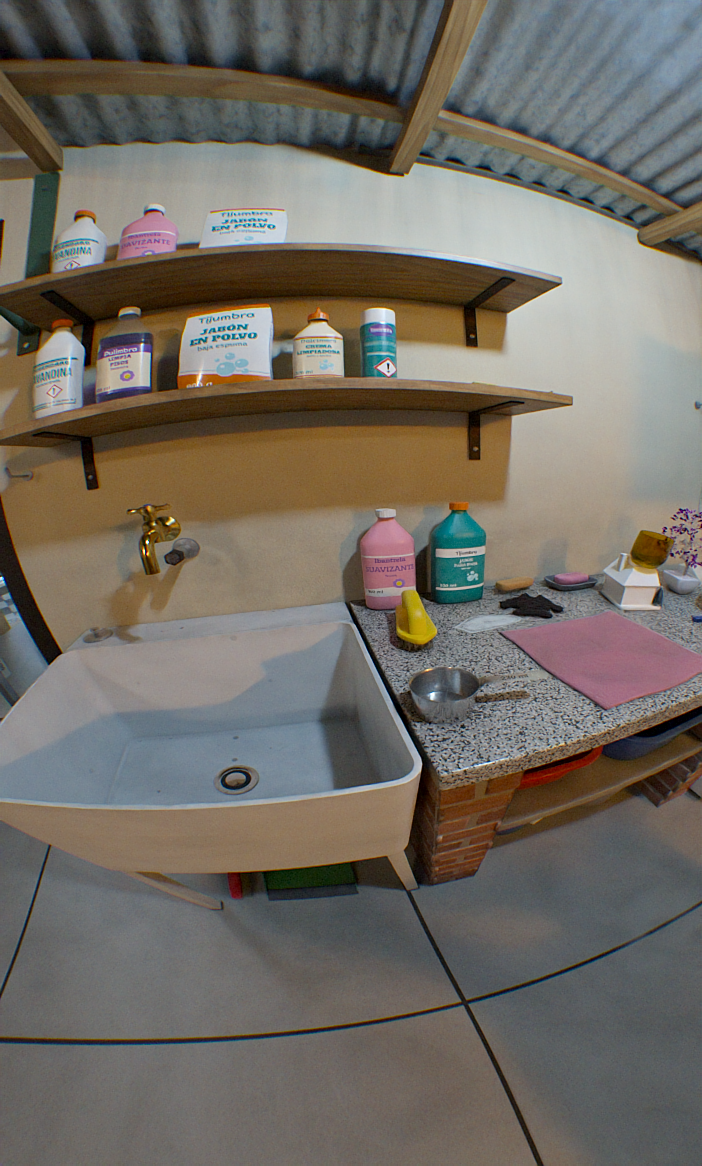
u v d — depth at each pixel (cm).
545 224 43.1
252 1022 23.9
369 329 47.1
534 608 73.0
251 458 62.3
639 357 69.5
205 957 40.0
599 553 95.8
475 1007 30.9
